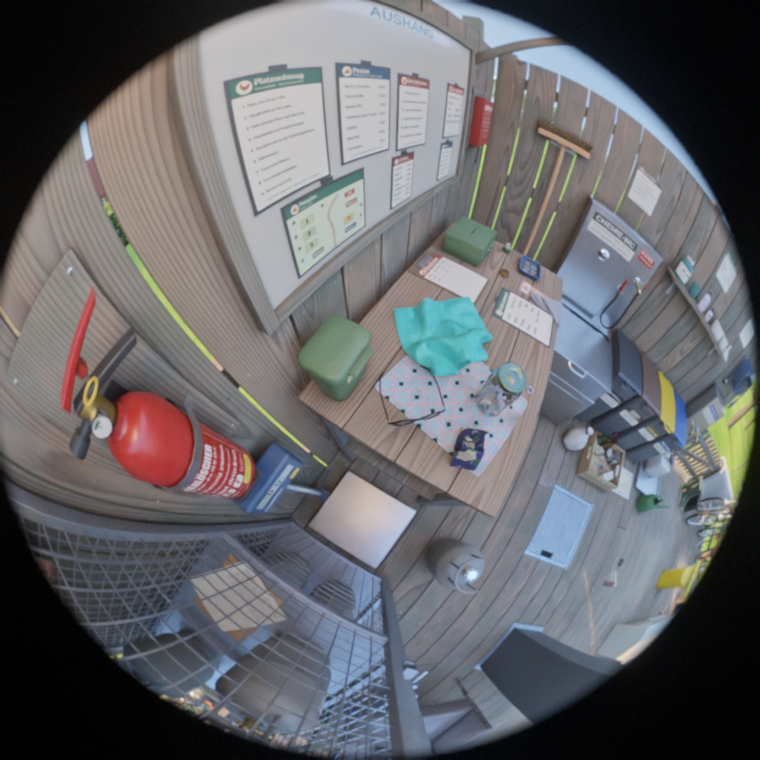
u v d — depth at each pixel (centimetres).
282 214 32.1
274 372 56.1
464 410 62.0
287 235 35.7
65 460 13.1
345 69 17.1
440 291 80.2
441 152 57.7
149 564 30.0
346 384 55.7
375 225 55.4
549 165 75.7
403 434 59.8
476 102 49.3
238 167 20.9
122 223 13.3
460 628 90.3
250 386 50.5
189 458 24.8
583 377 101.3
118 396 21.0
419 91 30.9
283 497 101.9
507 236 130.2
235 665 20.6
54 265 6.8
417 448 58.3
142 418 18.8
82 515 14.0
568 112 39.6
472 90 43.9
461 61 26.5
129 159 8.6
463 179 92.1
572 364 105.5
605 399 116.2
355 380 61.4
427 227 88.6
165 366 27.7
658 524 90.0
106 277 14.8
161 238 19.3
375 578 106.1
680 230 34.4
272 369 54.8
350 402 63.5
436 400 63.3
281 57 9.8
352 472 131.5
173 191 16.8
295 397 70.6
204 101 9.3
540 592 94.7
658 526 88.9
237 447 40.2
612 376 103.6
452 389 64.5
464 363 65.0
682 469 113.6
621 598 65.5
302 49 9.9
